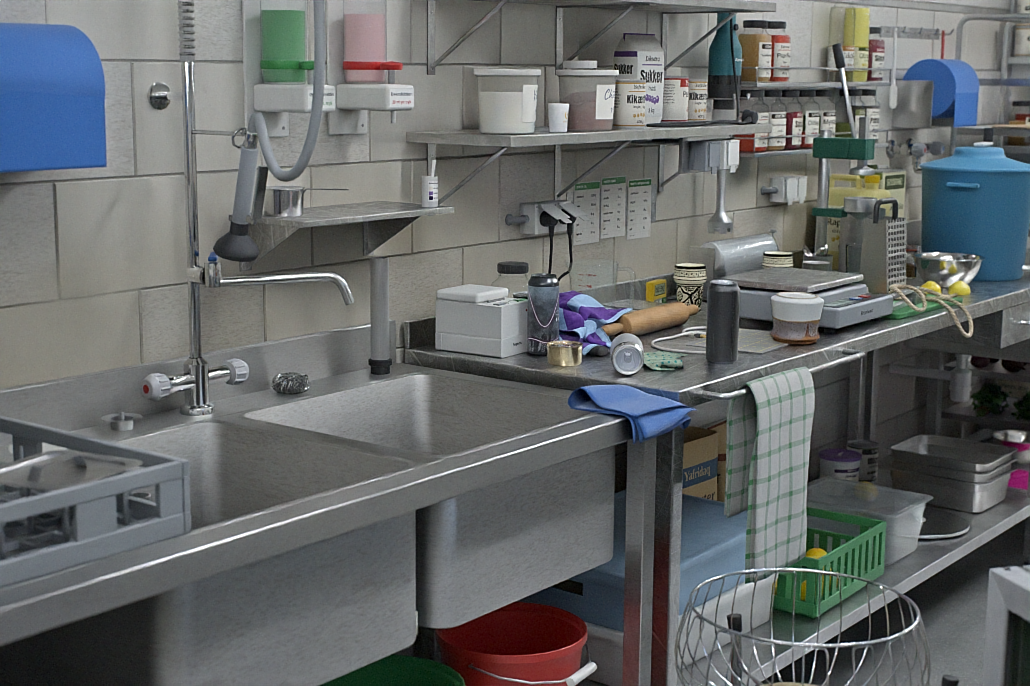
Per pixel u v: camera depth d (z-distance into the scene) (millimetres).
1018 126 5450
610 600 3232
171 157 2790
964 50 5583
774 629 3604
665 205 4117
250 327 2989
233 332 2956
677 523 3020
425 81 3308
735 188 4398
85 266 2669
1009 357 4863
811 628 3612
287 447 2624
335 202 3134
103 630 2150
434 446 3176
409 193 3307
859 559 4002
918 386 5598
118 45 2671
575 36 3714
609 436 2748
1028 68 5879
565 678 2851
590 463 2815
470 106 3434
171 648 2087
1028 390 5985
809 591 3659
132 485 1990
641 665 2954
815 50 4684
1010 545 4991
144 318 2783
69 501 1915
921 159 5393
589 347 3262
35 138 2318
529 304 3255
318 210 3006
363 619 2371
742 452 3098
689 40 4118
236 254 2647
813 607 3658
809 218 4778
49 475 2032
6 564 1852
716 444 4023
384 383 3087
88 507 1940
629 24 3888
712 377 3052
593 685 3267
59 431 2215
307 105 2836
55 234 2618
